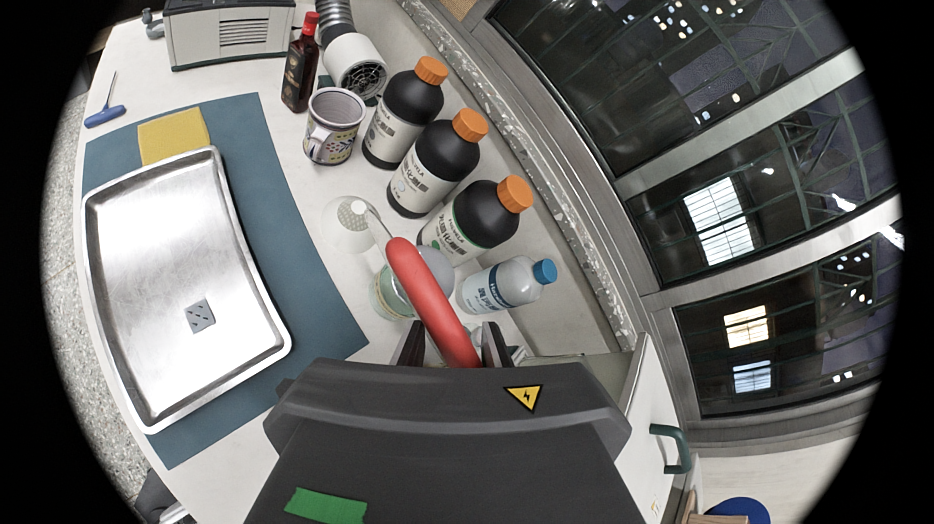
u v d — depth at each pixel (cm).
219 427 15.5
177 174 19.8
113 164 12.9
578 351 42.4
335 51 32.5
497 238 30.3
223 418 16.2
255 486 14.9
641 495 12.8
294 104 32.1
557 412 5.5
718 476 26.8
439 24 34.9
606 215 33.5
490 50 33.6
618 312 33.4
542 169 33.6
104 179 11.8
